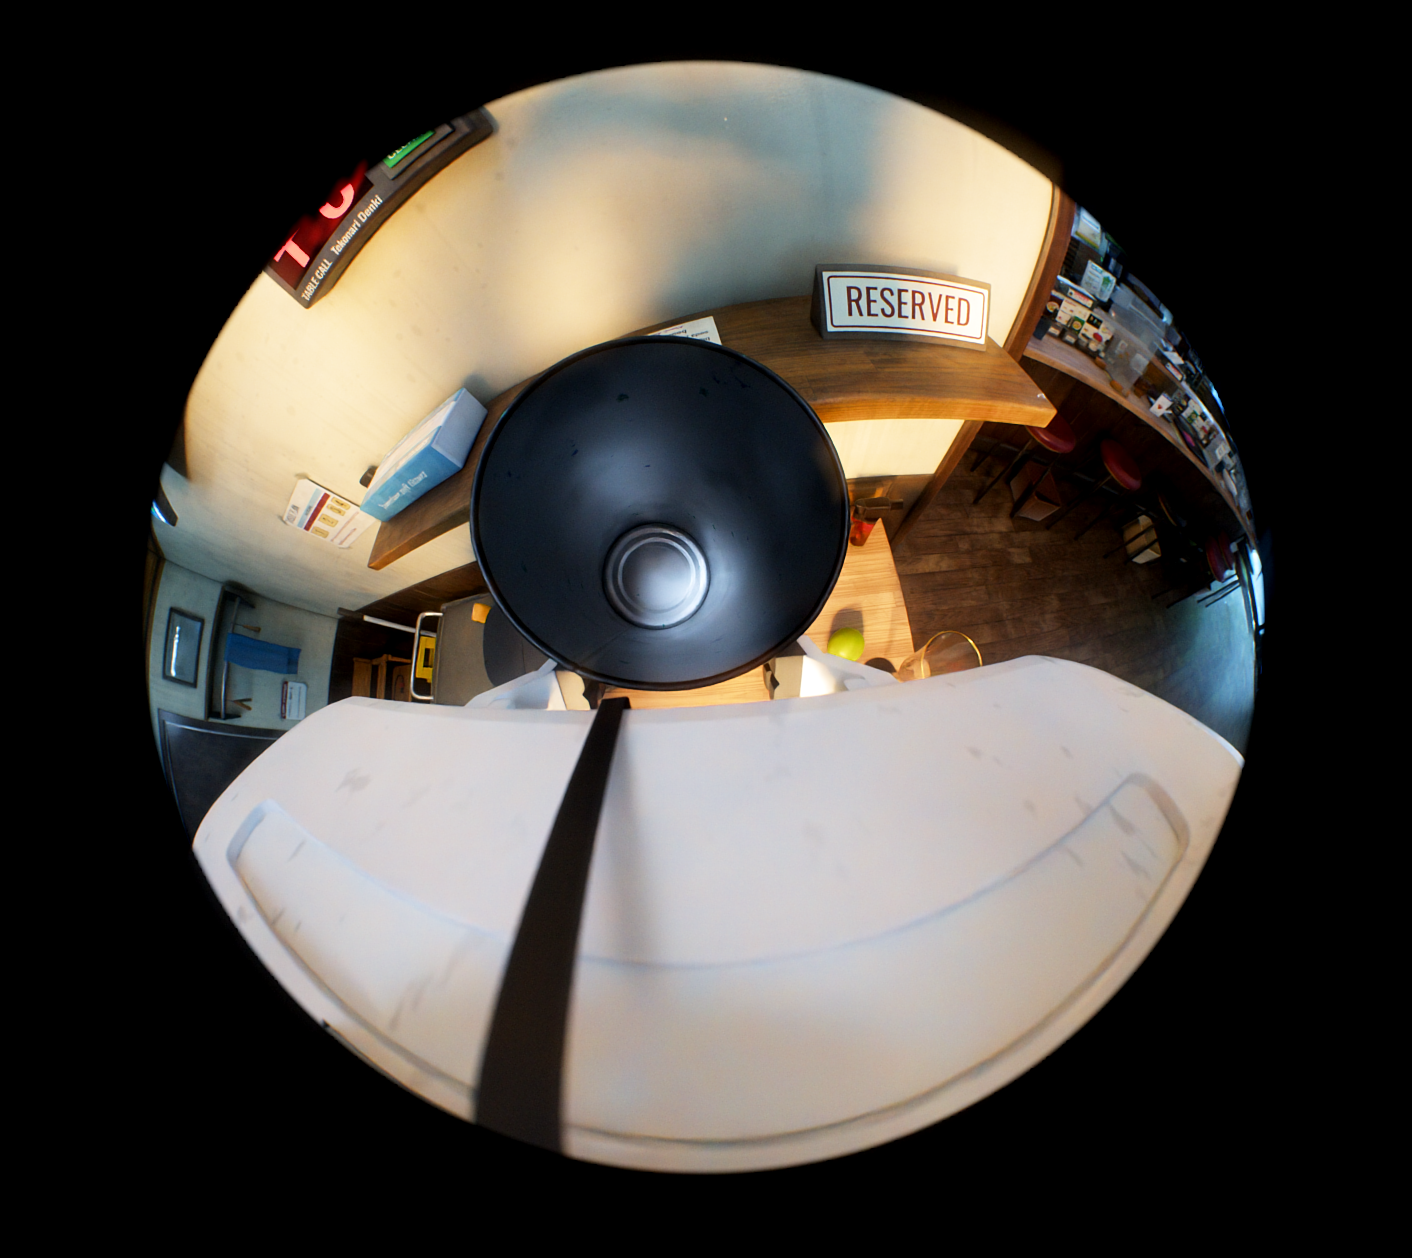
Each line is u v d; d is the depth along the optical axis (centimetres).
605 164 7.2
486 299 17.1
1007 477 123.3
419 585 82.6
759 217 13.1
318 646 95.0
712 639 12.4
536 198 8.8
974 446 131.1
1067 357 43.4
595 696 9.2
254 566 40.5
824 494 8.4
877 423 38.0
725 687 55.1
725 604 17.8
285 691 70.9
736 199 11.5
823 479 8.3
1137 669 71.8
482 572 6.0
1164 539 69.3
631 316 23.2
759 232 14.6
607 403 8.9
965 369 14.0
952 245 10.7
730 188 10.4
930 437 38.8
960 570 122.0
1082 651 90.7
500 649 36.6
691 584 26.6
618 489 16.5
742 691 54.2
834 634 48.8
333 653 103.9
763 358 18.3
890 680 6.2
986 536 121.2
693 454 13.5
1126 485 52.8
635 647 12.5
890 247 13.5
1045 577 106.2
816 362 17.1
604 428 10.2
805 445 8.3
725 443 11.6
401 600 95.5
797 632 7.3
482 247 11.6
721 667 7.7
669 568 26.3
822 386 16.3
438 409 23.8
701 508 19.6
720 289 20.8
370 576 70.8
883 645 49.7
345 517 41.0
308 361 11.1
